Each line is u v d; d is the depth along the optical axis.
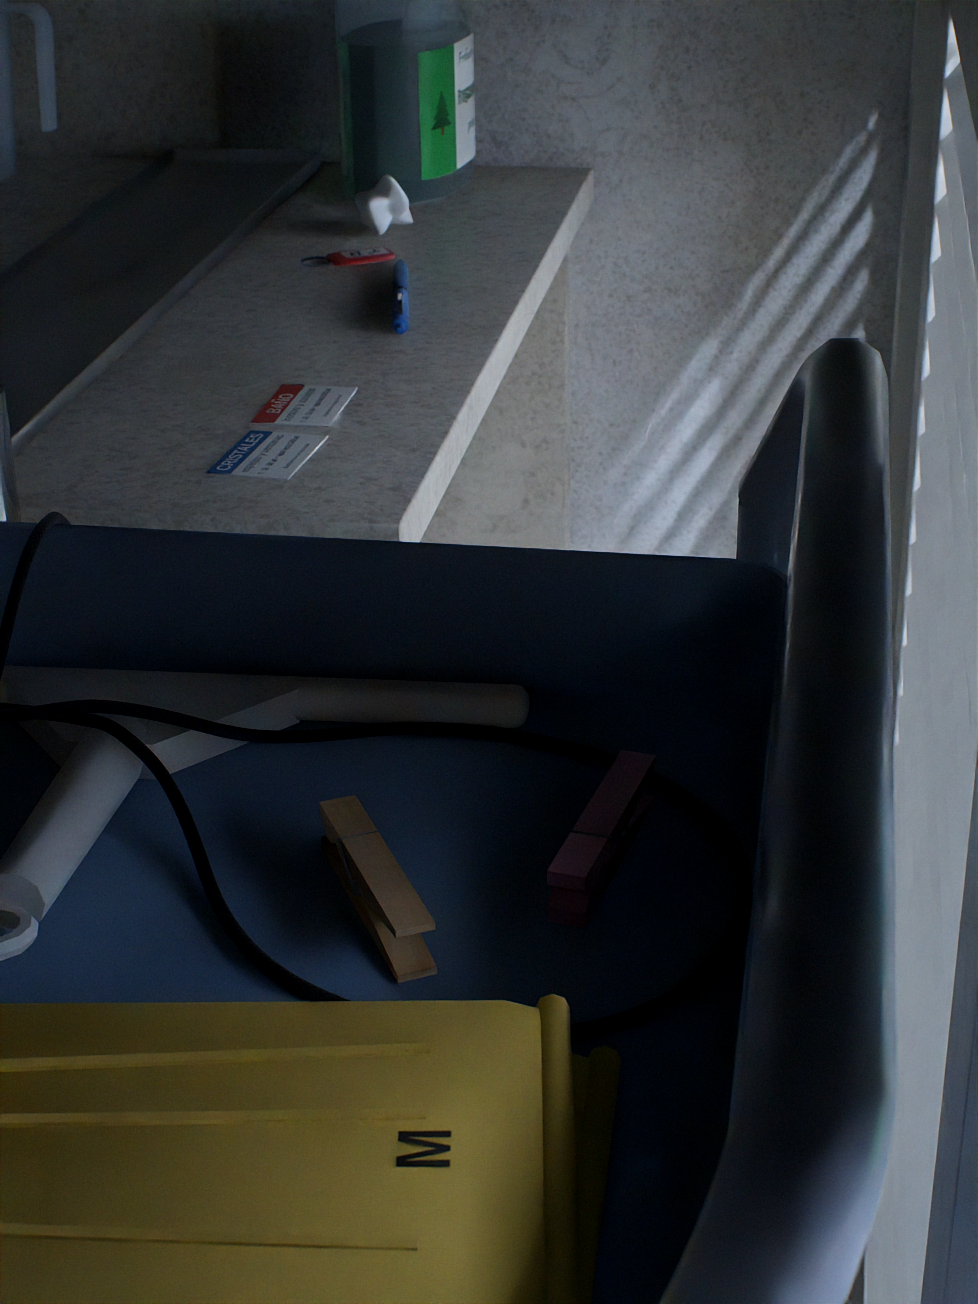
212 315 1.170
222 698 0.664
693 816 0.619
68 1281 0.413
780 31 1.447
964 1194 0.653
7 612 0.656
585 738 0.664
